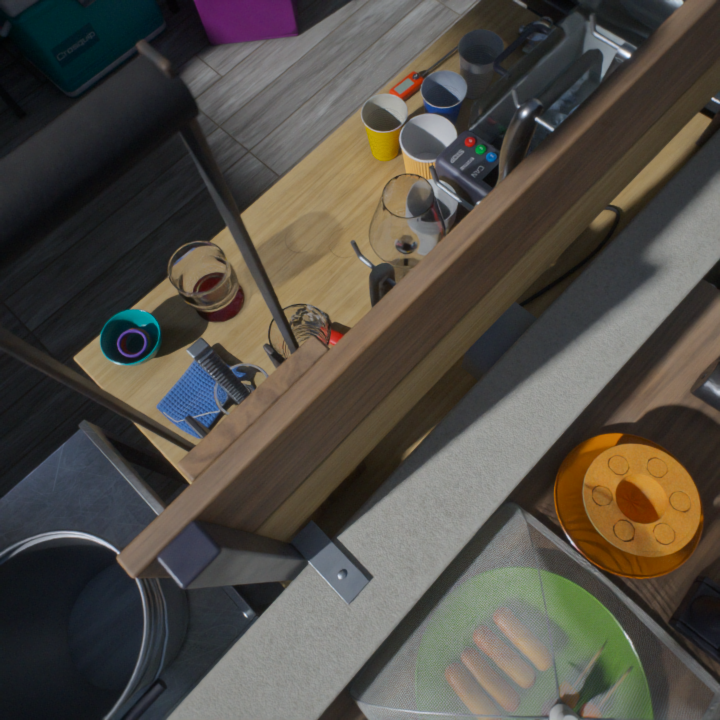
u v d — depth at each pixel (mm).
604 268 738
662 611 788
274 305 381
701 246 741
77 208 209
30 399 1772
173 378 914
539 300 924
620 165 626
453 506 652
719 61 645
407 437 862
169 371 918
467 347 682
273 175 1995
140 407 901
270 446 369
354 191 1010
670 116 651
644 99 502
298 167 1033
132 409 352
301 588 633
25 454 1718
